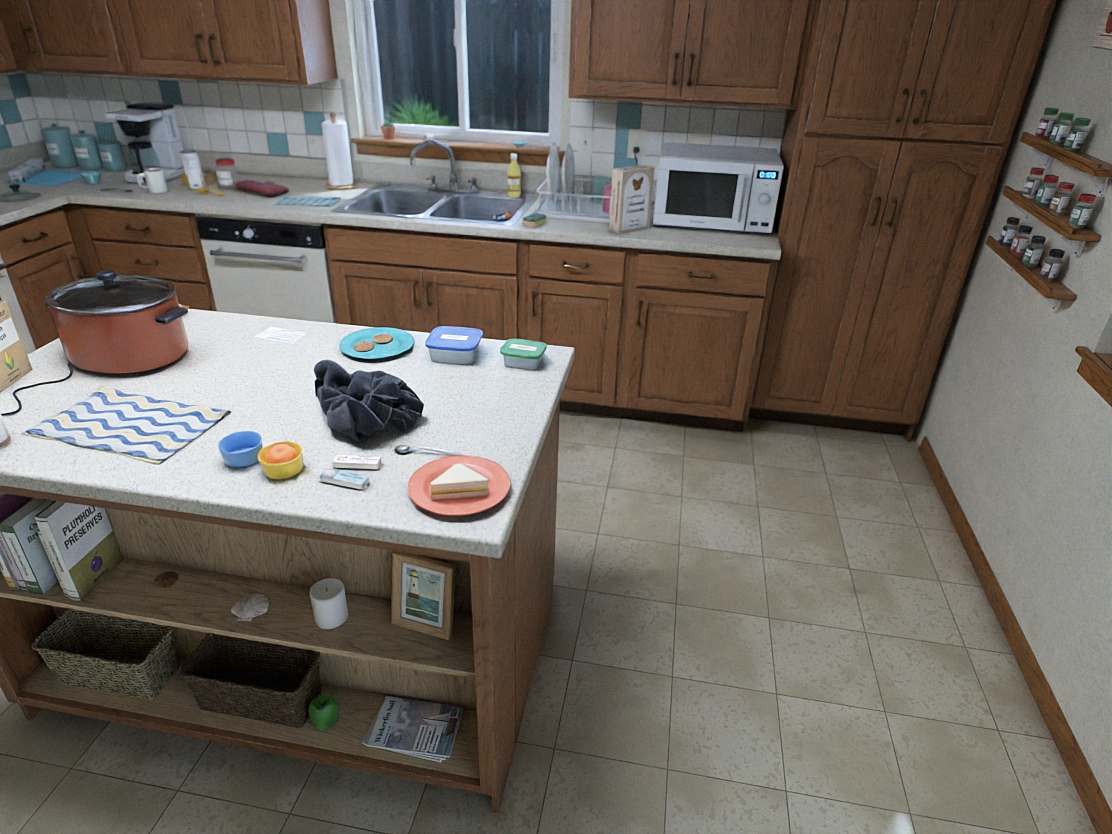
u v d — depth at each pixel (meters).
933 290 2.955
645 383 3.257
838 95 2.668
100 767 1.873
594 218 3.102
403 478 1.454
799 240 2.959
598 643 2.270
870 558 2.647
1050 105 2.466
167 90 3.596
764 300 2.984
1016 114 2.612
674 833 1.762
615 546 2.670
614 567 2.572
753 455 3.221
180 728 1.832
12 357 1.745
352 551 1.685
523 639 1.882
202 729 1.830
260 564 1.766
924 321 3.025
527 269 3.106
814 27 2.647
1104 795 1.793
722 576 2.546
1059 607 2.076
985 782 1.898
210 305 3.484
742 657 2.236
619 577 2.529
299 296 3.357
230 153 3.686
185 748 1.925
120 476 1.436
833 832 1.774
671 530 2.757
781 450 3.262
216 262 3.348
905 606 2.442
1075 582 2.014
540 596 2.114
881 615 2.403
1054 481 2.177
